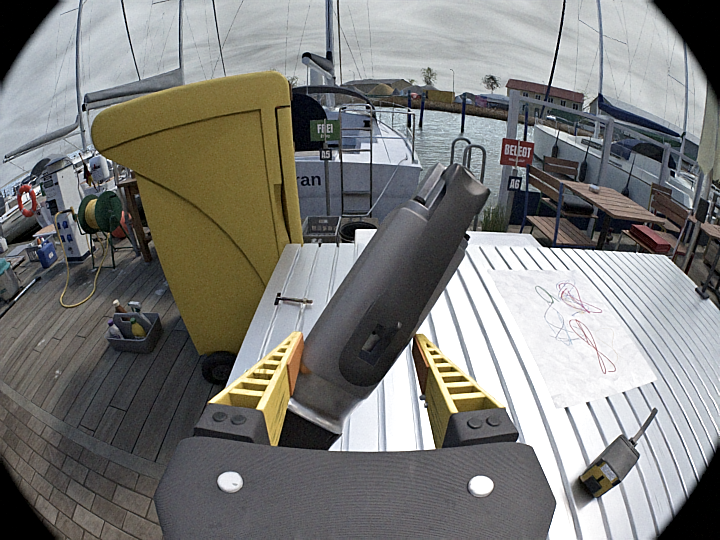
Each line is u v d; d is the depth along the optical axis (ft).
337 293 0.512
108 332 4.848
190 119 2.634
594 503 0.774
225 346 4.305
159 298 6.467
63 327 5.271
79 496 2.215
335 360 0.446
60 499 1.989
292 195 3.616
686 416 0.925
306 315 1.988
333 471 0.190
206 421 0.251
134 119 2.318
